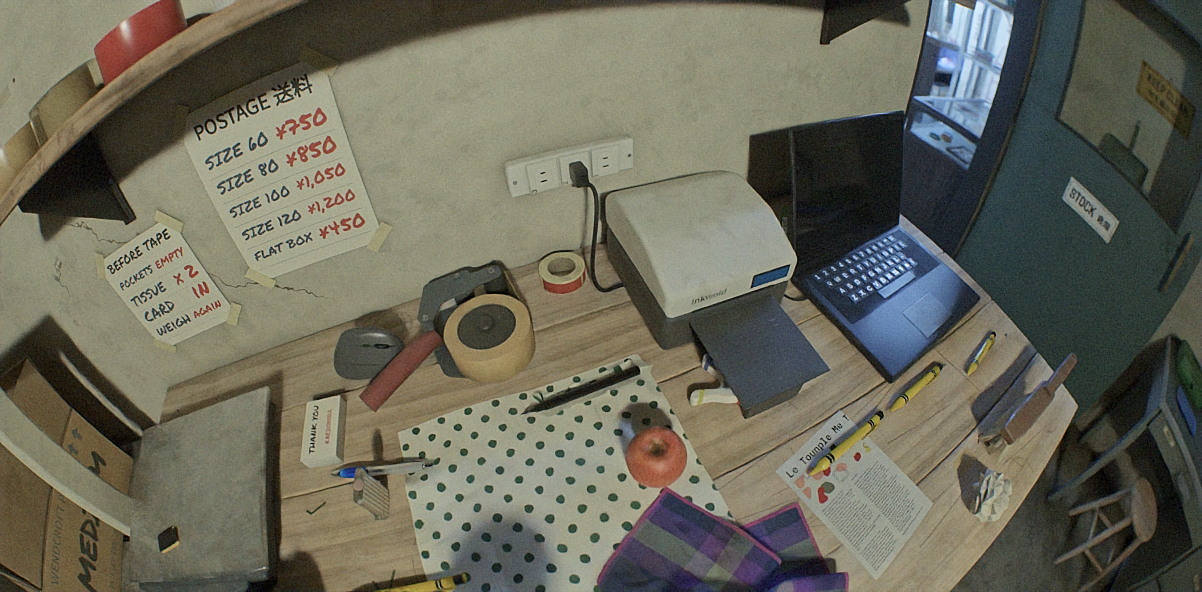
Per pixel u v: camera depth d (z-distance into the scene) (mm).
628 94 550
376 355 534
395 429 498
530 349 544
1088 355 826
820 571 342
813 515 387
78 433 375
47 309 326
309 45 358
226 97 345
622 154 590
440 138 503
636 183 662
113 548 358
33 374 282
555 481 445
